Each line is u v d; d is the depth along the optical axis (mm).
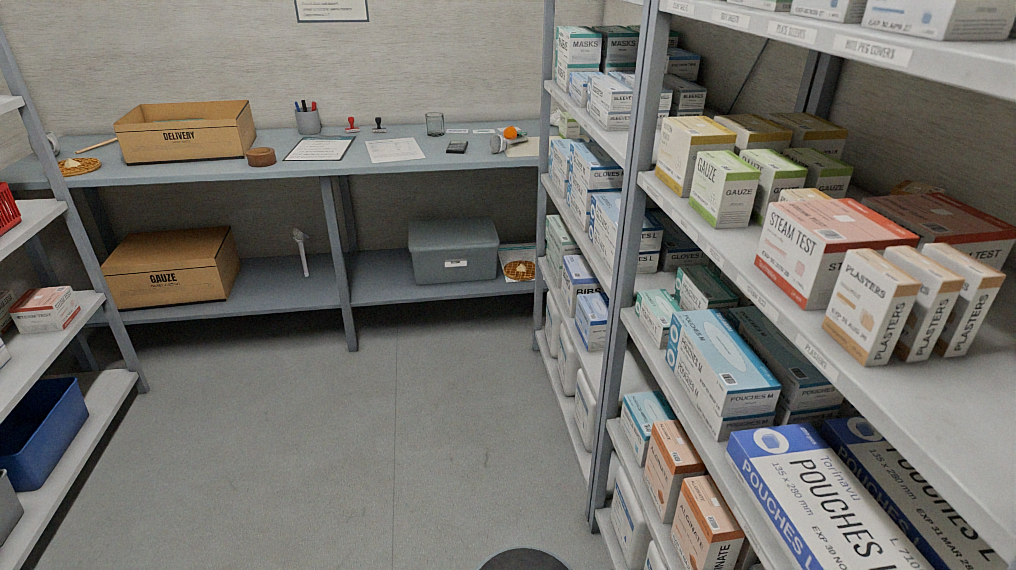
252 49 2437
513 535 1817
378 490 1963
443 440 2163
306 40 2453
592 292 1957
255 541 1792
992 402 599
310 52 2479
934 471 533
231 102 2404
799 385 968
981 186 894
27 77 2358
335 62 2515
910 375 636
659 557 1376
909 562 752
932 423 572
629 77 1575
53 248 2490
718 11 847
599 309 1831
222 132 2169
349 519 1863
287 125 2616
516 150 2353
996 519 477
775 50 1377
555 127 2657
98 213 2613
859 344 652
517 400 2357
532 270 2738
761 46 1431
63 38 2309
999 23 525
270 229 2853
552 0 1900
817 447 924
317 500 1926
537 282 2454
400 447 2132
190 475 2012
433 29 2511
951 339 651
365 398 2361
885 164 1076
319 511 1888
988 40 533
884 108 1068
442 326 2811
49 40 2305
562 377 2221
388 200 2875
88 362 2441
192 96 2492
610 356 1484
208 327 2789
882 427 592
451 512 1889
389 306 2963
